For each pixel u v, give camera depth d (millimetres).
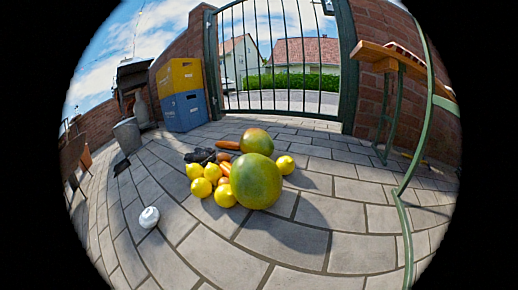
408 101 325
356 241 166
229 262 170
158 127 1285
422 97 227
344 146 539
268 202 235
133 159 555
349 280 96
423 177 209
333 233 202
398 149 453
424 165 261
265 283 133
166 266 129
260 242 211
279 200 308
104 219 135
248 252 192
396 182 266
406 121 383
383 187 272
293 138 654
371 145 510
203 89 952
